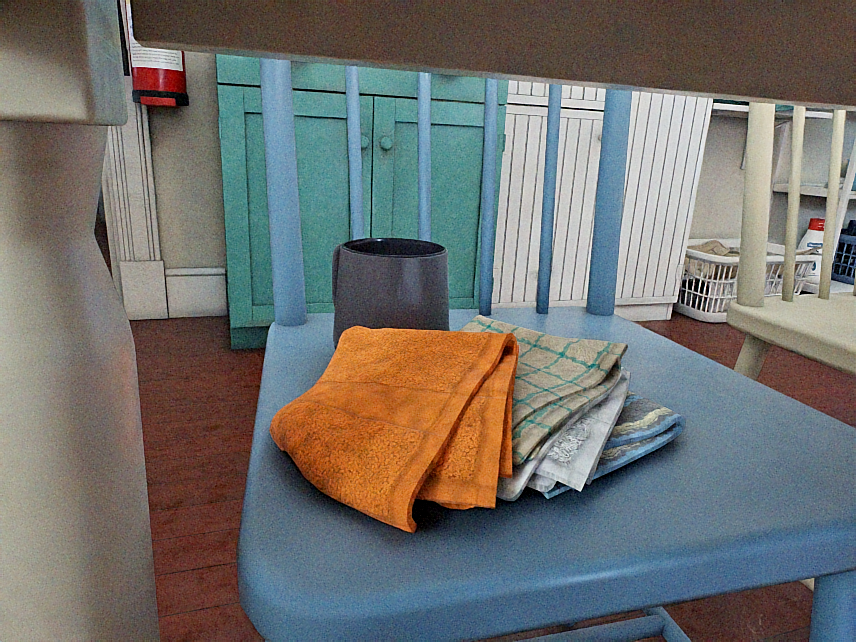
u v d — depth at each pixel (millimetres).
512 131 1840
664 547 266
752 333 687
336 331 429
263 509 277
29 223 169
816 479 328
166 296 1969
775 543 278
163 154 1859
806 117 2277
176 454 1165
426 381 320
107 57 178
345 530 265
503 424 290
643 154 2011
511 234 1945
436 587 236
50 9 148
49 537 190
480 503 263
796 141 705
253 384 1506
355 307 408
